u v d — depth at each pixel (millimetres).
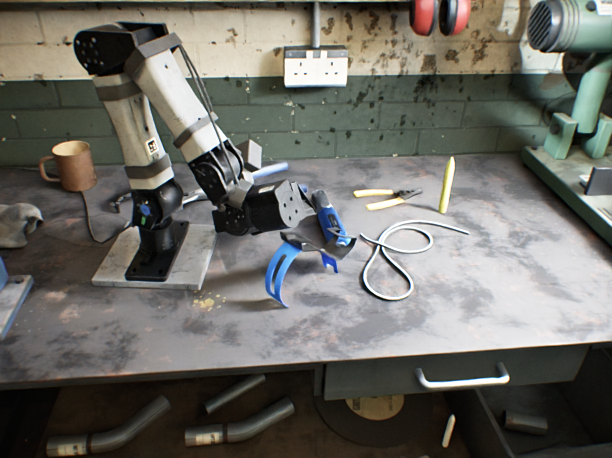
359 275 949
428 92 1306
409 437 1425
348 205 1163
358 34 1209
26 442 1637
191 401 1524
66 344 791
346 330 828
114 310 857
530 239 1060
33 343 791
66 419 1462
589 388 1446
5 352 774
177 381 1527
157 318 843
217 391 1556
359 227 1087
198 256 965
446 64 1271
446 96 1317
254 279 934
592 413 1434
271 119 1301
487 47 1258
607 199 1107
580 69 1315
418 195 1208
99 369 751
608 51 1098
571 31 1037
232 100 1263
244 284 921
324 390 852
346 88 1277
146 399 1526
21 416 1695
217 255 993
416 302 888
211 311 860
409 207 1161
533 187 1253
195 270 929
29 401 1761
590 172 1216
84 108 1235
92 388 1556
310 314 858
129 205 1146
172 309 862
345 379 837
